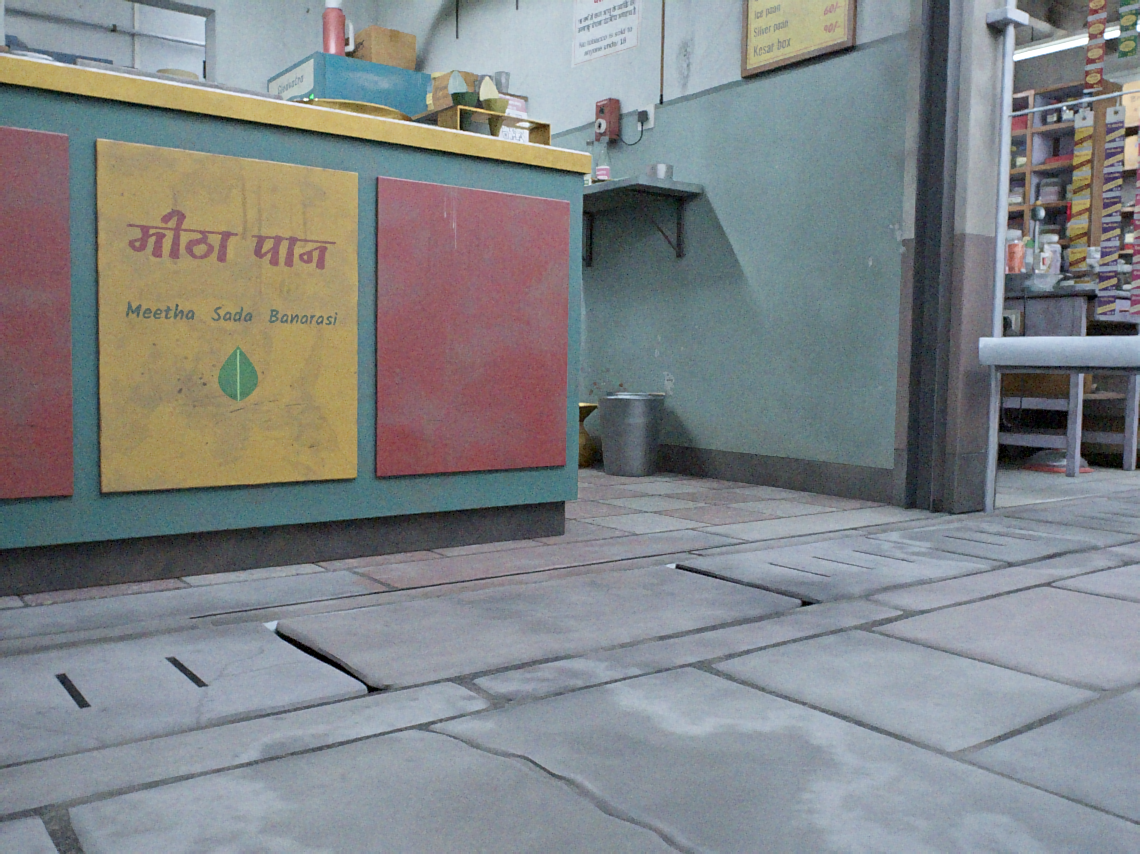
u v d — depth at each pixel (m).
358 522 1.997
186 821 0.859
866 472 2.969
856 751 1.038
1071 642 1.469
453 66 4.776
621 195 3.541
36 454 1.622
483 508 2.169
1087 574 1.980
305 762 0.987
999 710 1.171
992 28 2.710
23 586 1.648
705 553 2.115
